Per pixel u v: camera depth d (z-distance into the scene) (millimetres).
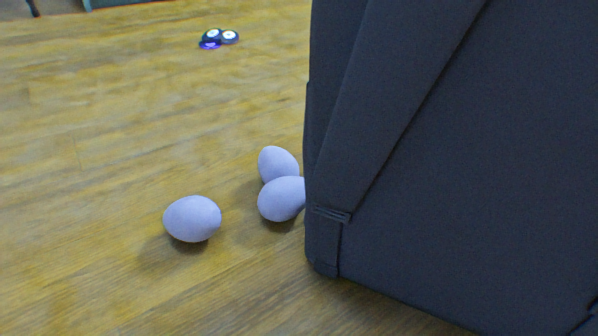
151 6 1326
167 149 584
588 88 177
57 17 1190
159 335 337
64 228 443
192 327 344
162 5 1341
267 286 382
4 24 1118
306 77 826
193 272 394
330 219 330
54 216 459
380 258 337
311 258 396
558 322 282
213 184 515
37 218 456
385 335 341
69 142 596
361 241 335
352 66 216
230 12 1276
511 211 239
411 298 355
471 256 281
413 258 315
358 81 219
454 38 181
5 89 751
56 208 471
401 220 293
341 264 374
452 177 245
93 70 839
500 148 216
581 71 174
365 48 205
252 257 412
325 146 266
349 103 232
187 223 389
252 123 655
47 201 481
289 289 379
